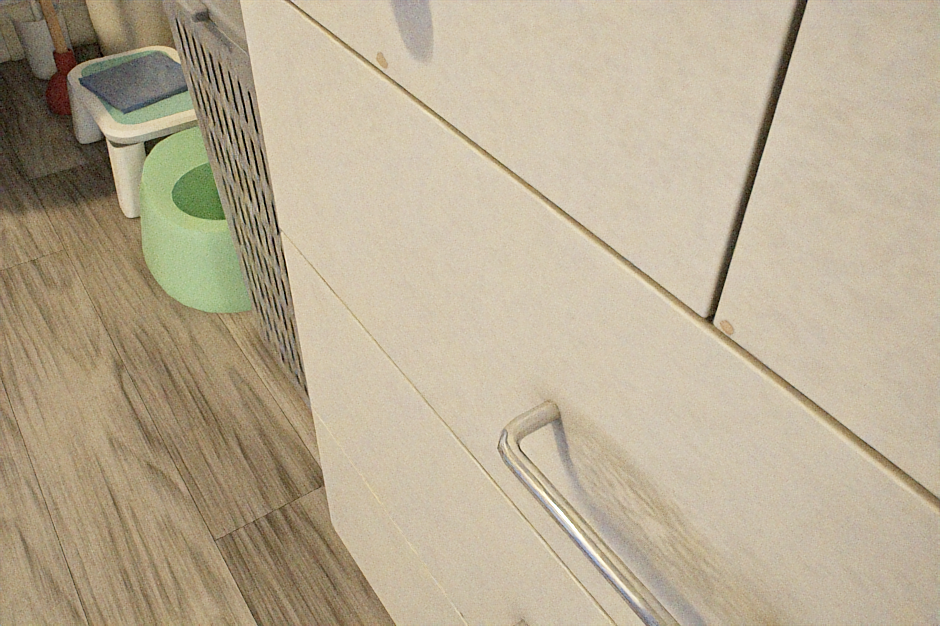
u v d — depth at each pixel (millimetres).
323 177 505
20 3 1837
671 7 223
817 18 188
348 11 390
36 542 966
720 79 218
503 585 510
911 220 187
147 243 1311
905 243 191
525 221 327
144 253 1355
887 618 242
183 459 1058
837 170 199
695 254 252
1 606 907
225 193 1006
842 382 222
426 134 370
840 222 204
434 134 364
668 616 291
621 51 246
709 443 281
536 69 284
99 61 1562
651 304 279
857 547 241
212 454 1064
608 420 331
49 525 983
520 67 291
